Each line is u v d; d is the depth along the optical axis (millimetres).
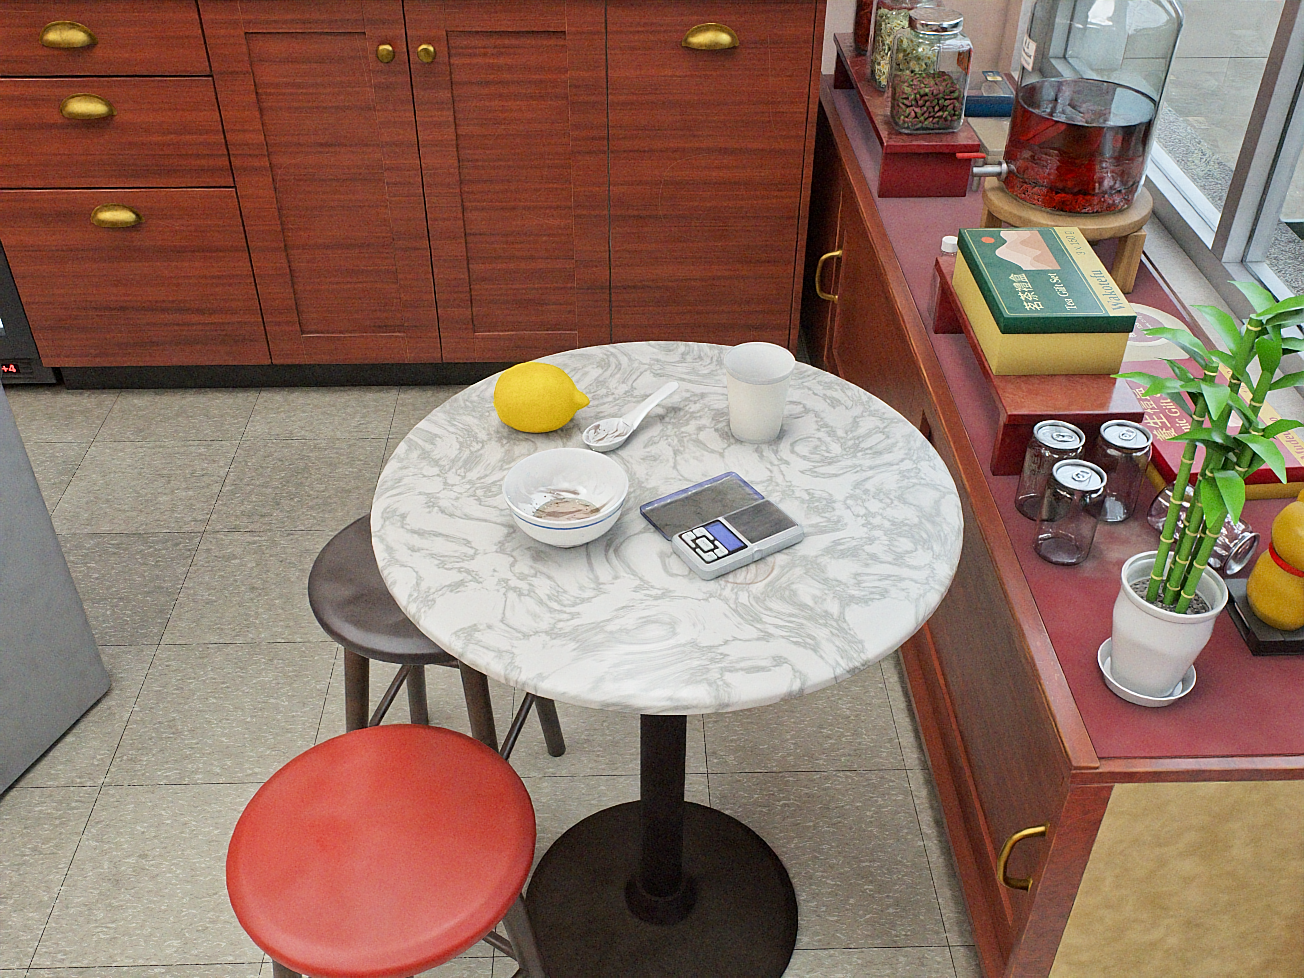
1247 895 1366
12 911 1733
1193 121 4085
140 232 2487
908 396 1929
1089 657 1354
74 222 2470
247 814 1309
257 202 2457
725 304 2624
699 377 1460
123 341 2634
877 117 2303
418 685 1920
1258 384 1118
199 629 2178
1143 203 1965
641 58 2309
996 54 2905
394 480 1299
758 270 2578
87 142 2374
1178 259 2099
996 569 1467
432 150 2403
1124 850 1312
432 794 1324
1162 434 1602
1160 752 1249
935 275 2050
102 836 1832
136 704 2038
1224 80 4393
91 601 2233
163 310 2593
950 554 1209
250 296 2580
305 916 1209
